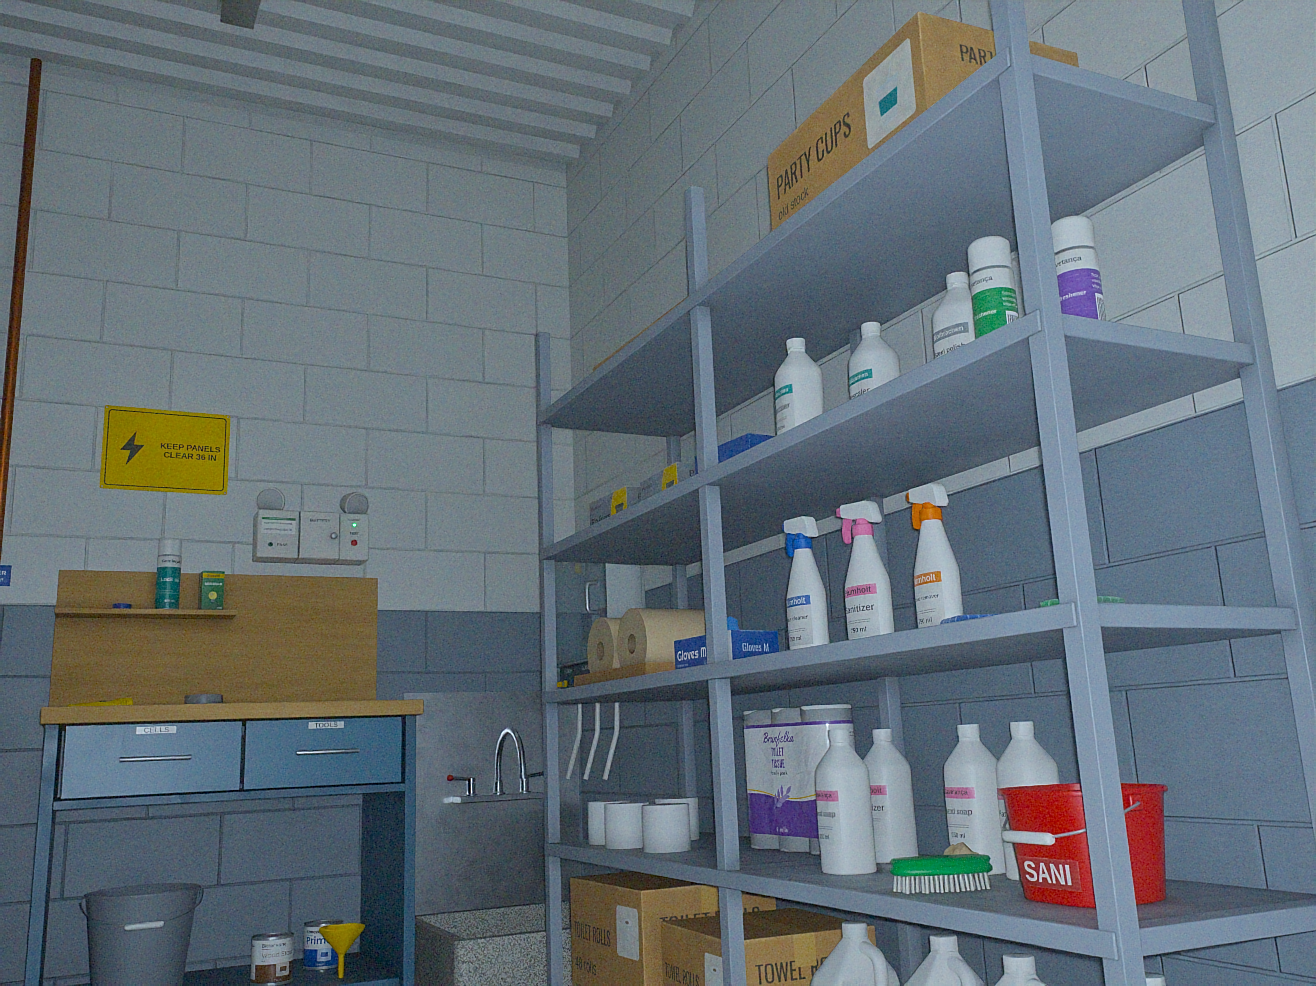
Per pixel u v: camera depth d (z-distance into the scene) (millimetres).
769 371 2807
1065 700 1995
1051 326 1485
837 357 2683
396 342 3961
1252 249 1701
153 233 3686
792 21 2959
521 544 4000
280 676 3548
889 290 2331
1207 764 1738
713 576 2248
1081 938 1364
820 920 2421
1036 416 1884
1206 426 1774
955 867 1726
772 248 2111
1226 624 1515
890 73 1904
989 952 2125
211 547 3557
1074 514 1431
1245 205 1717
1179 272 1837
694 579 3257
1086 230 1710
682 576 3264
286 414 3744
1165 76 1886
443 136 4106
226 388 3680
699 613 2774
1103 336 1532
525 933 3128
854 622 2003
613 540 2848
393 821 3199
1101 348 1562
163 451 3553
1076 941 1370
